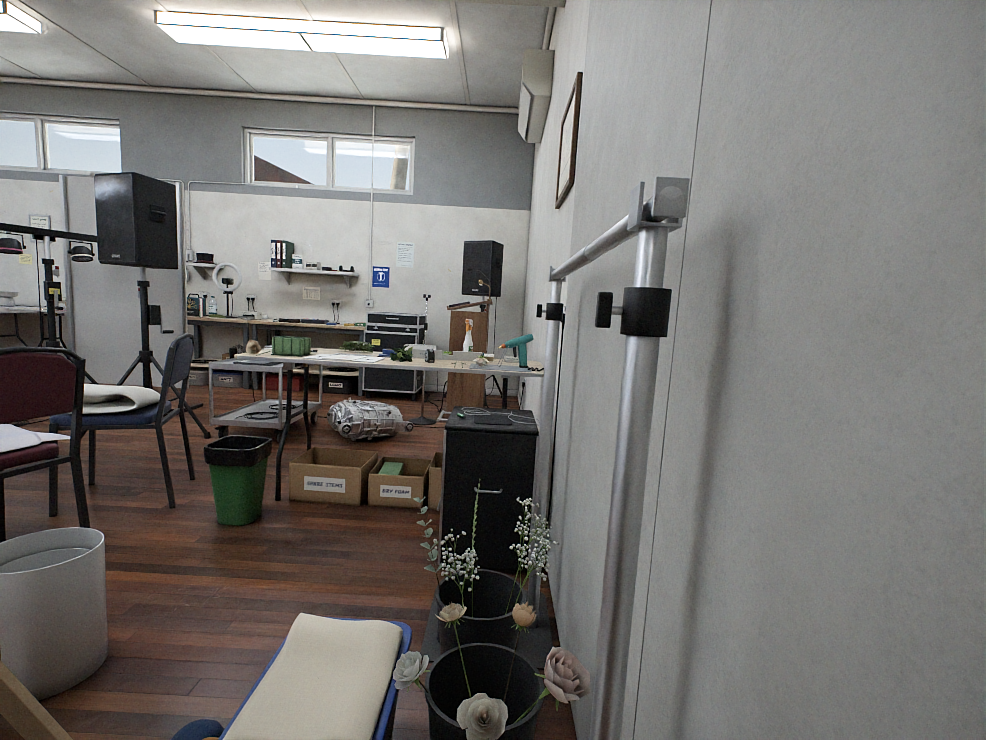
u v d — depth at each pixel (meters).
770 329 0.445
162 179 5.829
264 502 2.503
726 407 0.520
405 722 1.235
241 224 5.893
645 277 0.537
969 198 0.263
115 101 5.740
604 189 1.255
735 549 0.485
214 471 2.179
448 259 5.904
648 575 0.738
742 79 0.531
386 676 1.013
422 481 2.510
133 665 1.374
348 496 2.522
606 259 1.177
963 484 0.256
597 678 0.607
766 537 0.432
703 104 0.635
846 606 0.333
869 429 0.322
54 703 1.239
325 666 1.034
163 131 5.773
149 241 3.270
